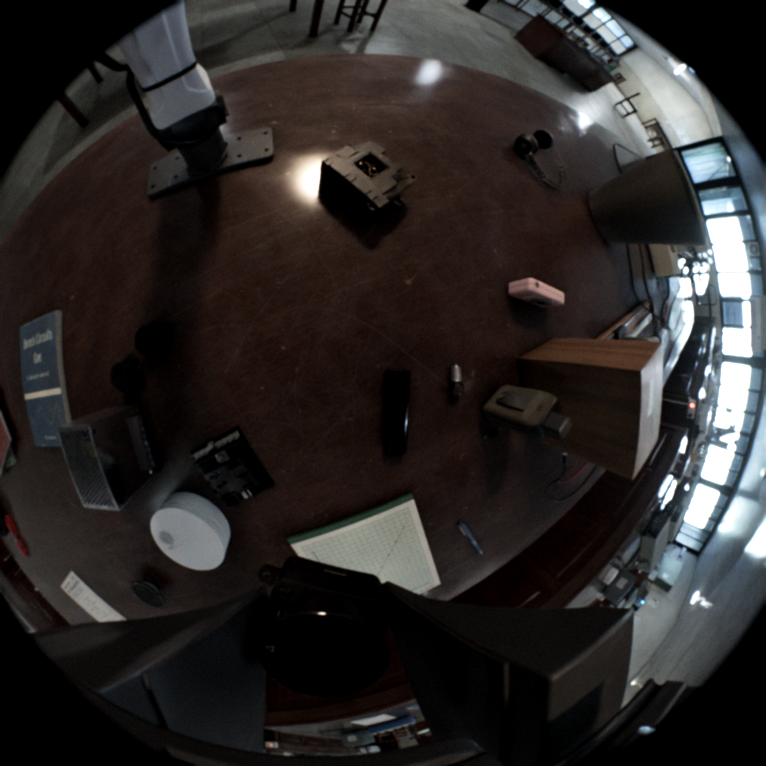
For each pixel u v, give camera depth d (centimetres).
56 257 15.0
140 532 26.1
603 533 112.2
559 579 102.5
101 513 23.2
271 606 5.2
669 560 367.0
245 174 24.9
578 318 46.0
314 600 5.2
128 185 18.3
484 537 46.3
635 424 22.5
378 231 31.8
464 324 37.5
